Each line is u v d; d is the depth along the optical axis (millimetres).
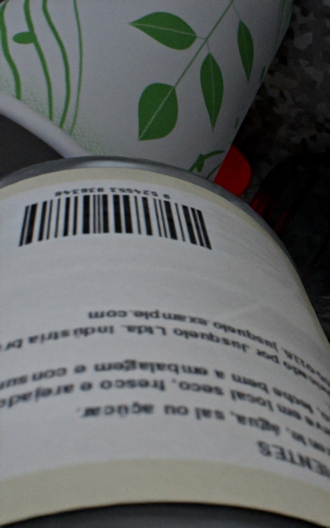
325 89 273
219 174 307
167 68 194
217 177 309
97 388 82
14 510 68
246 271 118
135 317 95
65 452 74
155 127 185
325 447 87
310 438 87
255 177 312
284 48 268
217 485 73
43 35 180
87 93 175
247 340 98
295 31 262
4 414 79
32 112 162
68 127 167
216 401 84
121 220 117
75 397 81
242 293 110
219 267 113
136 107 182
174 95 193
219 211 134
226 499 71
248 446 79
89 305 96
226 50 214
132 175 133
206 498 71
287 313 115
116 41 187
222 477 74
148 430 77
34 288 100
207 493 71
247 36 224
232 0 221
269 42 239
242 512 71
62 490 69
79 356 87
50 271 104
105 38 186
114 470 72
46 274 103
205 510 70
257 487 74
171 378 85
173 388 84
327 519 75
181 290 103
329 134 286
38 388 82
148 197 127
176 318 96
